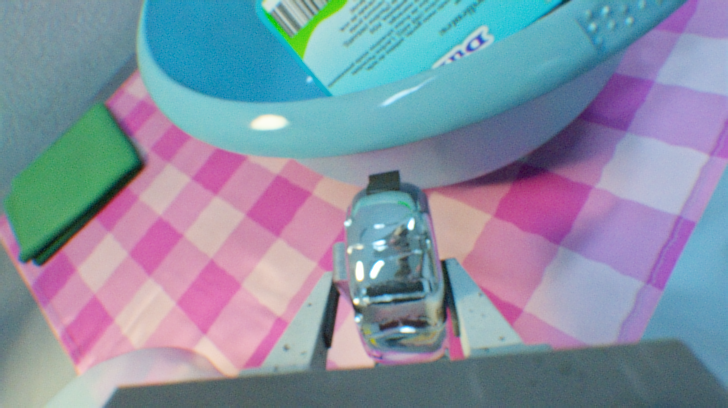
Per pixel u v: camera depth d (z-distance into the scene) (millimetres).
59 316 341
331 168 222
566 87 173
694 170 214
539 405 61
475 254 236
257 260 293
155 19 236
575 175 237
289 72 341
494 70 124
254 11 317
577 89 182
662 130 231
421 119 131
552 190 238
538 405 61
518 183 247
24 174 455
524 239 230
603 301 202
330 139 142
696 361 63
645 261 203
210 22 279
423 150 185
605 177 230
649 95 243
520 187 246
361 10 161
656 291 195
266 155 159
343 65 171
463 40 164
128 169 386
